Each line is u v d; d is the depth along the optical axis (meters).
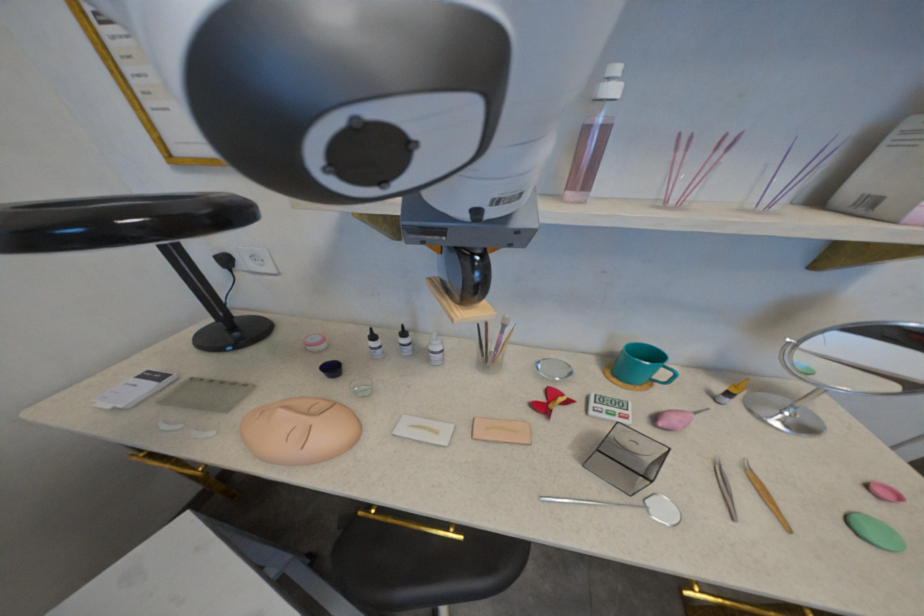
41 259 0.564
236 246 0.714
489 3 0.088
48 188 0.555
